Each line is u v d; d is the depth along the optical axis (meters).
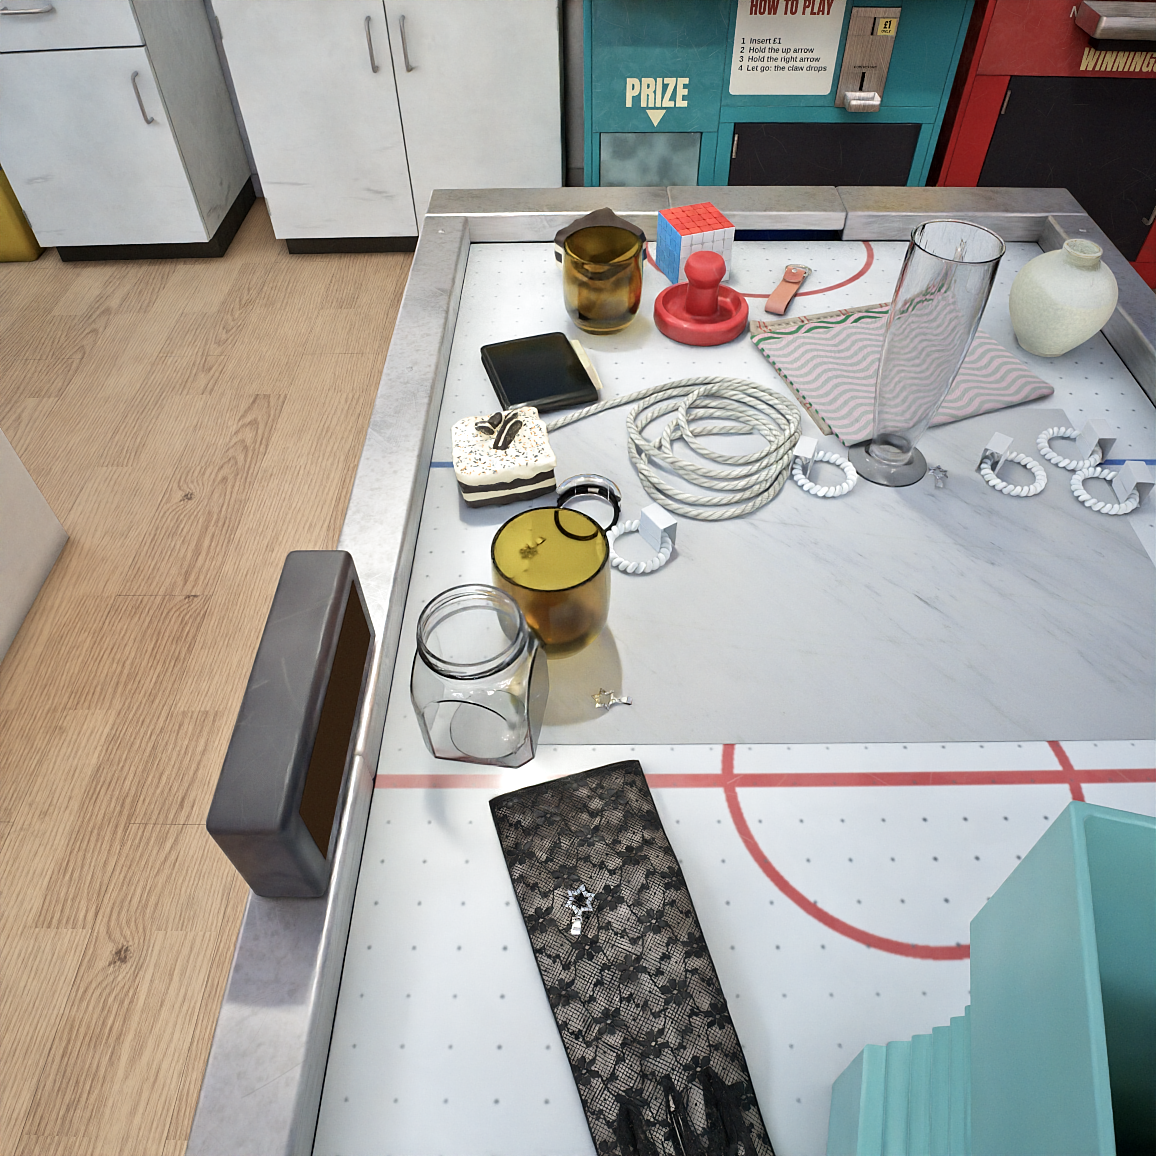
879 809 0.525
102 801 1.369
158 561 1.718
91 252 2.518
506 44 2.062
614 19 1.747
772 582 0.647
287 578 0.495
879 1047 0.368
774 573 0.653
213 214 2.458
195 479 1.880
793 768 0.545
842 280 0.937
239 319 2.307
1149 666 0.592
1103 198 2.145
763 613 0.627
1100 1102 0.161
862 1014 0.448
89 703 1.494
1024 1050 0.200
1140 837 0.203
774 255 0.974
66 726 1.463
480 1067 0.434
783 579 0.649
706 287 0.838
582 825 0.510
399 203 2.359
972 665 0.594
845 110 1.877
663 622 0.623
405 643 0.614
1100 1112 0.160
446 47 2.067
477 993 0.457
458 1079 0.430
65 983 1.183
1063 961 0.189
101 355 2.206
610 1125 0.408
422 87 2.135
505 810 0.518
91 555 1.732
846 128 1.906
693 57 1.800
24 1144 1.052
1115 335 0.844
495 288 0.932
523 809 0.517
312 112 2.179
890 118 1.888
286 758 0.417
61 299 2.396
